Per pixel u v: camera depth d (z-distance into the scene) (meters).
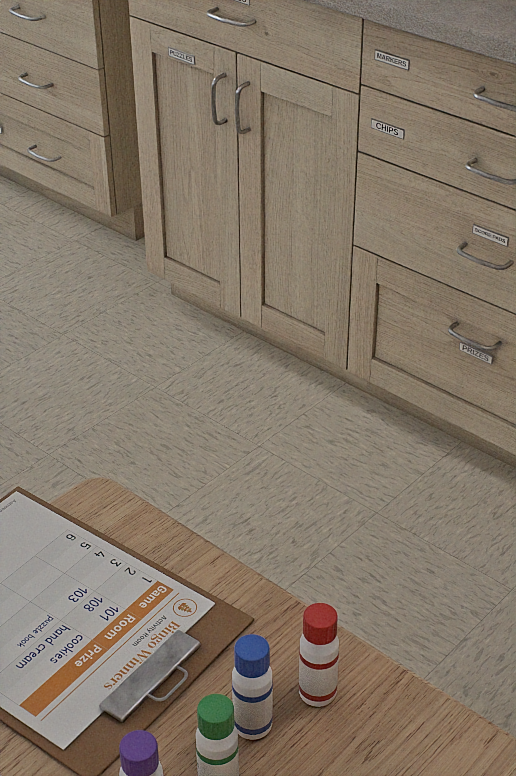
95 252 3.165
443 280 2.280
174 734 1.076
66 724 1.078
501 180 2.040
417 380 2.452
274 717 1.090
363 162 2.279
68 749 1.059
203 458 2.513
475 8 2.038
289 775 1.042
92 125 2.983
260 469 2.485
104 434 2.576
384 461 2.503
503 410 2.338
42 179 3.236
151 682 1.107
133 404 2.657
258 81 2.366
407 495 2.421
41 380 2.728
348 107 2.242
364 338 2.497
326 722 1.086
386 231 2.320
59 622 1.173
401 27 2.049
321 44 2.217
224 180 2.565
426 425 2.595
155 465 2.496
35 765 1.051
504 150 2.054
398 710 1.096
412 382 2.462
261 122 2.417
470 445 2.542
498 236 2.143
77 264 3.119
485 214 2.142
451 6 2.046
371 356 2.509
